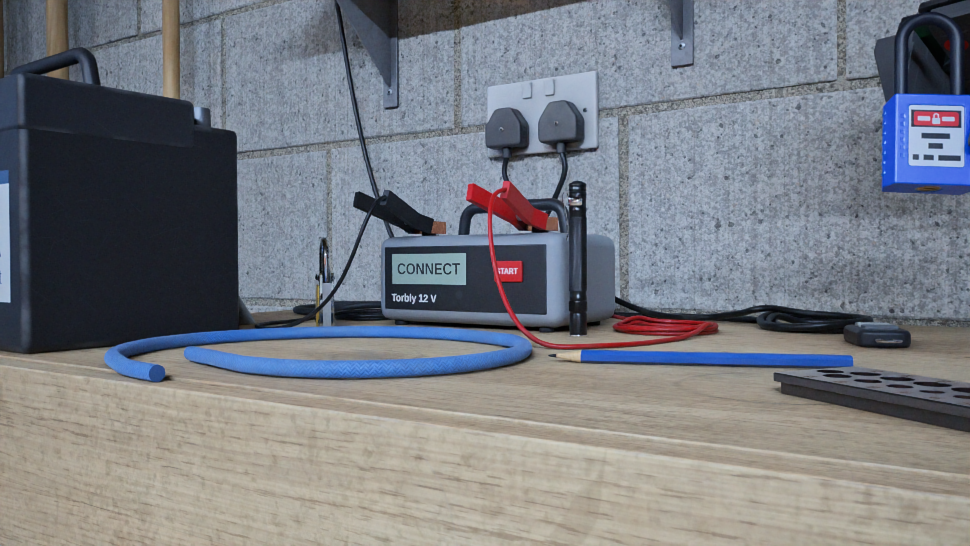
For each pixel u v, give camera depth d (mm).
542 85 932
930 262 724
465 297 714
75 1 1493
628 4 882
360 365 414
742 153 817
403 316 759
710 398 355
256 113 1220
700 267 843
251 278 1233
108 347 583
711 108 834
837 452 255
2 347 557
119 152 588
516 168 965
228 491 378
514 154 956
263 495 365
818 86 778
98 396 438
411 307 748
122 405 425
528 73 955
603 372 439
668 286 863
